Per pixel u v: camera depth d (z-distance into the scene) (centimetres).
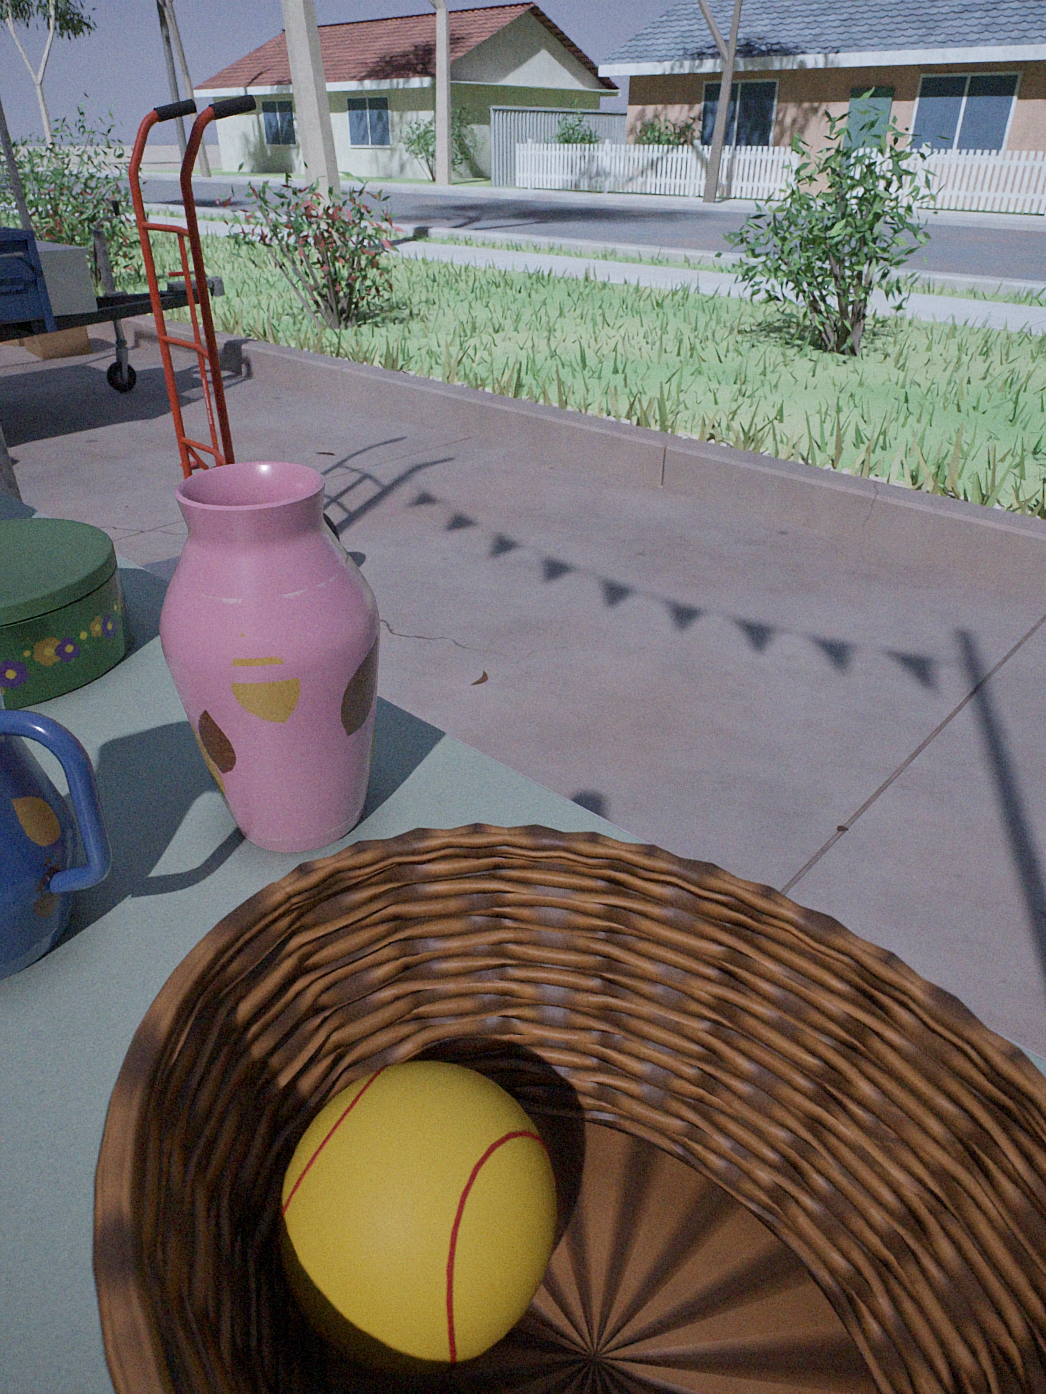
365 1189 28.6
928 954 147.5
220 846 57.2
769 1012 36.5
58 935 49.9
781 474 308.8
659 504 327.5
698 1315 33.8
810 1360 32.6
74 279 390.7
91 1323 34.1
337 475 354.5
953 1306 30.6
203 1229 29.2
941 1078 31.3
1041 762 193.1
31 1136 40.5
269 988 35.2
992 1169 29.7
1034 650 235.5
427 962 39.9
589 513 319.4
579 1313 33.9
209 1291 28.6
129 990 47.5
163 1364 21.9
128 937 50.7
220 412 234.0
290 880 35.7
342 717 51.7
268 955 35.6
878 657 231.9
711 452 327.3
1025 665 228.7
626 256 941.9
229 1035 33.6
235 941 33.5
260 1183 34.1
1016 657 232.2
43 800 46.9
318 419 423.7
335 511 320.0
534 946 40.0
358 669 51.1
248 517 45.6
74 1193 38.3
